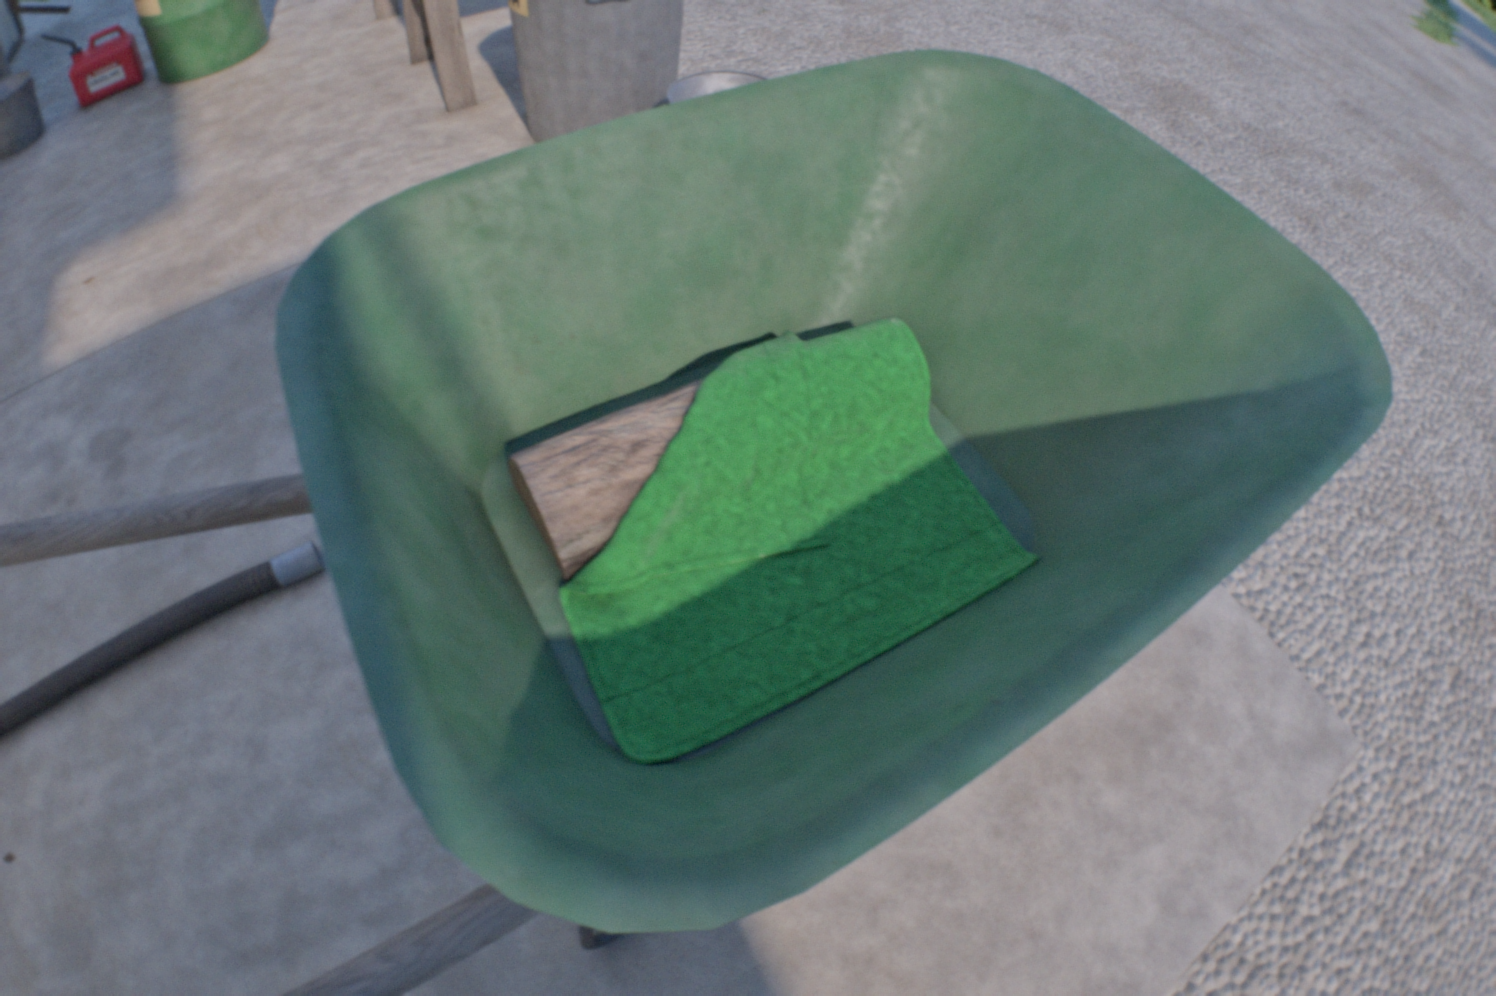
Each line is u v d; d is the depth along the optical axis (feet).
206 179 5.762
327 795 2.934
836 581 2.265
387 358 2.077
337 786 2.965
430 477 2.020
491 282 2.290
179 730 2.997
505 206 2.221
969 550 2.362
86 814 2.659
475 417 2.389
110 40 6.690
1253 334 2.119
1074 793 3.190
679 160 2.424
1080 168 2.521
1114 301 2.407
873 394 2.498
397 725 1.218
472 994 2.522
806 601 2.217
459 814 1.143
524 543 2.280
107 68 6.760
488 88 6.805
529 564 2.238
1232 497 1.678
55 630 3.180
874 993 2.647
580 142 2.284
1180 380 2.248
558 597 2.180
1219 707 3.468
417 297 2.162
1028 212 2.621
